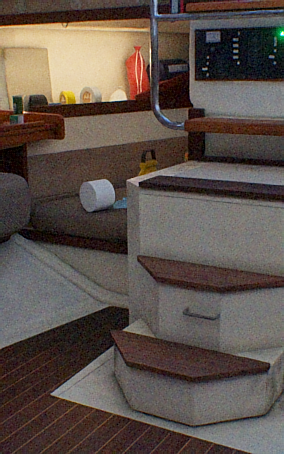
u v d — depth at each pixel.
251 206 1.953
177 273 1.976
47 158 3.199
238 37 2.506
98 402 1.962
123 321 2.580
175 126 2.454
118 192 3.257
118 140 3.554
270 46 2.452
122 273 2.756
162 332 2.006
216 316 1.874
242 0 2.460
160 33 4.075
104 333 2.467
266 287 1.911
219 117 2.608
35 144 3.192
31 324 2.539
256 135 2.548
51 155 3.222
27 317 2.565
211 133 2.640
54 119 3.097
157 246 2.149
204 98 2.632
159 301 1.987
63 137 3.096
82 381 2.094
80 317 2.622
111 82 3.859
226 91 2.584
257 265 1.985
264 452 1.694
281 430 1.796
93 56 3.731
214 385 1.795
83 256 2.840
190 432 1.794
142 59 3.823
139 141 3.653
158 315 2.006
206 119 2.448
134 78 3.794
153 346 1.950
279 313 1.944
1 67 3.370
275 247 1.943
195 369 1.799
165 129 3.821
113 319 2.602
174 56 4.197
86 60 3.701
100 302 2.778
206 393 1.795
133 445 1.736
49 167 3.189
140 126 3.697
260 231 1.956
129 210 2.253
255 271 1.993
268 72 2.478
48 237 2.889
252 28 2.473
